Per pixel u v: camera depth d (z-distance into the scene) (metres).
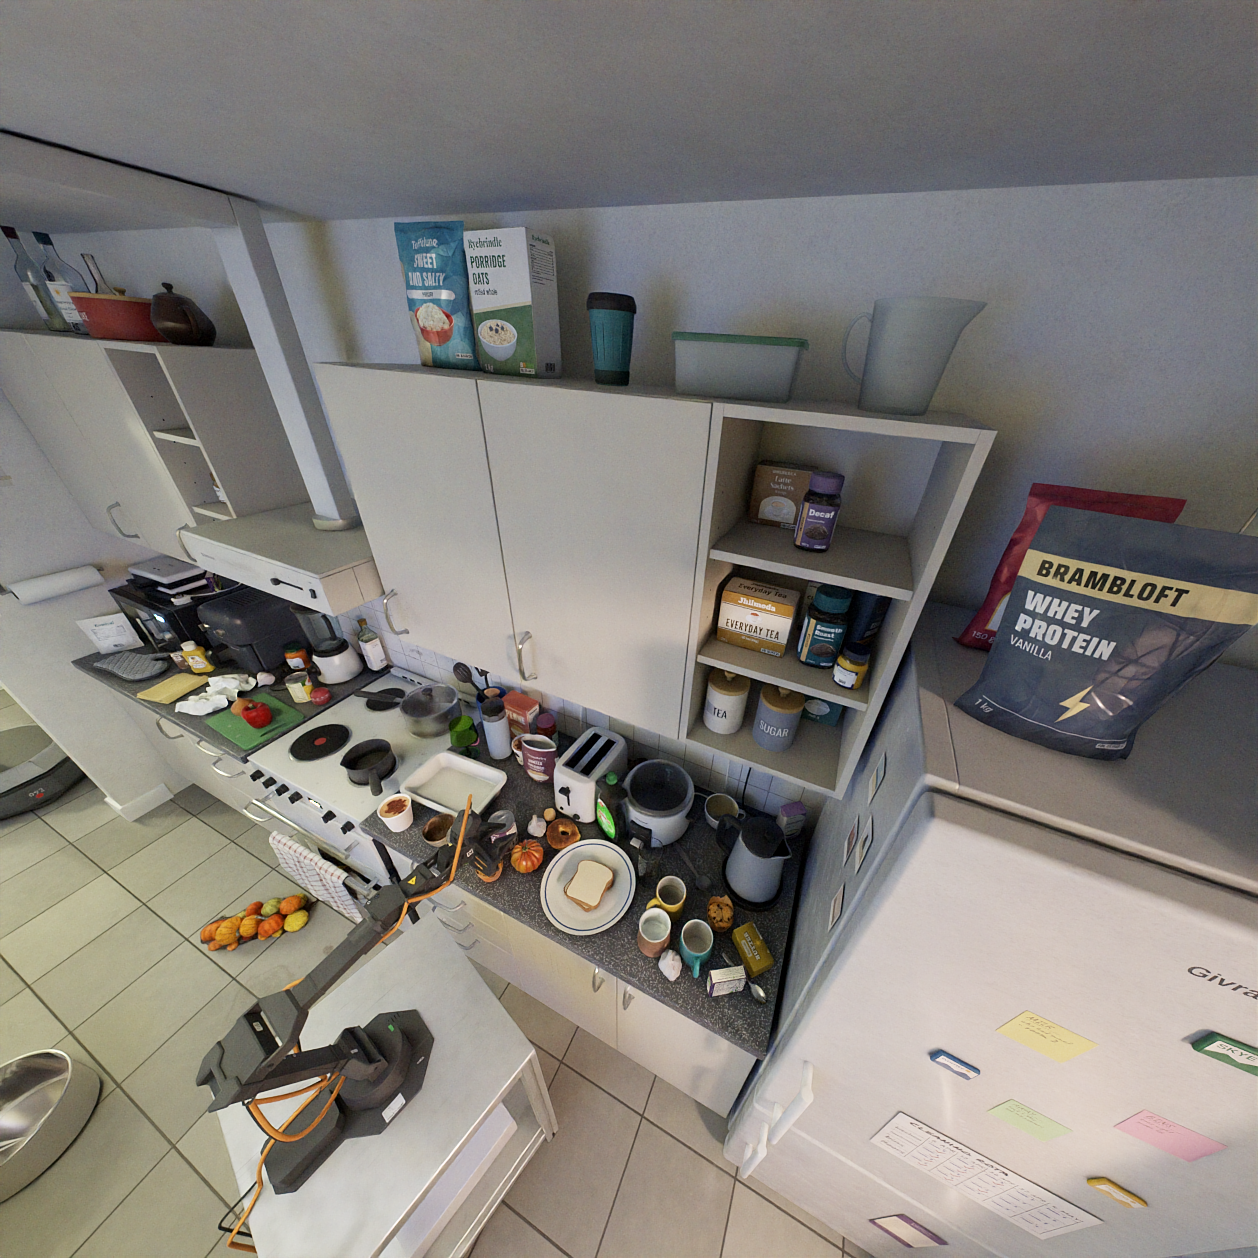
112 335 1.293
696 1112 1.502
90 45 0.470
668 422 0.697
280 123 0.615
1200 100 0.431
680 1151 1.426
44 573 1.812
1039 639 0.524
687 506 0.750
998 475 0.816
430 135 0.619
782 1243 1.288
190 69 0.501
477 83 0.488
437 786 1.485
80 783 2.420
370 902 0.847
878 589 0.700
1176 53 0.374
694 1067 1.284
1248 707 0.670
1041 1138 0.655
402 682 1.950
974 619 0.751
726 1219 1.318
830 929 0.770
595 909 1.184
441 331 0.978
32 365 1.429
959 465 0.613
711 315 0.880
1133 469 0.740
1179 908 0.407
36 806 2.259
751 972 1.071
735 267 0.828
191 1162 1.347
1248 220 0.584
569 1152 1.410
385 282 1.134
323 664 1.839
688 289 0.874
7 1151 1.338
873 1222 1.114
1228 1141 0.510
